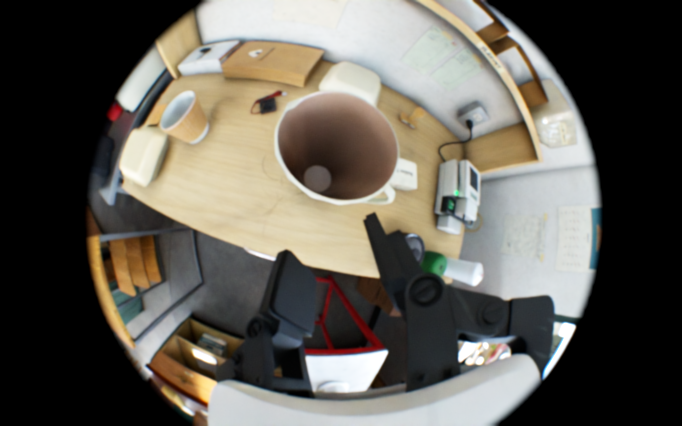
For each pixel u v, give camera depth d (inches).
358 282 51.73
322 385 12.96
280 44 9.66
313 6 5.01
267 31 7.92
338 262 13.66
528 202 15.77
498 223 22.48
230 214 10.97
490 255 22.66
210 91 9.38
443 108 15.96
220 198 10.67
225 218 10.82
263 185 11.84
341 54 12.26
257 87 11.18
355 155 9.54
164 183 8.40
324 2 4.51
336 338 49.64
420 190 16.55
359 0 4.09
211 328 32.38
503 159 12.85
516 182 18.84
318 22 7.43
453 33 4.65
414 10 3.86
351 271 14.01
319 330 47.84
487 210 25.80
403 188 14.93
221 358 23.16
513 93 4.21
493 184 24.90
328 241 13.42
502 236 20.93
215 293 37.45
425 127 17.36
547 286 7.90
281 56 9.87
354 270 14.10
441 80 11.61
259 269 42.81
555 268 7.26
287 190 12.44
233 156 10.95
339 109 6.98
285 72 10.49
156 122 6.60
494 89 8.14
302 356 2.04
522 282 13.66
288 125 6.04
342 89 11.30
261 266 43.04
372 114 6.76
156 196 8.01
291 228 12.52
